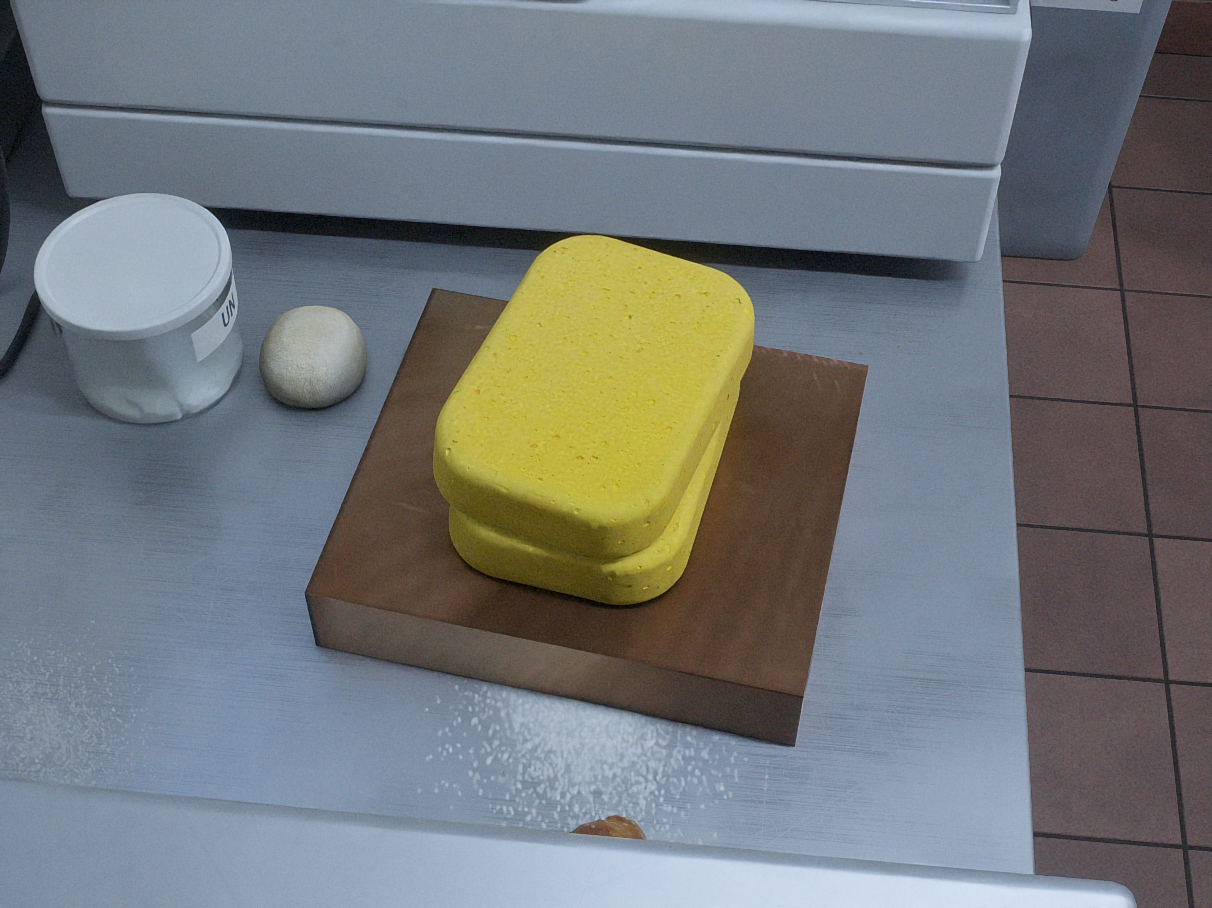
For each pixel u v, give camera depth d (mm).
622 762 935
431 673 970
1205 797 1903
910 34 1005
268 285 1155
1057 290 2380
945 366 1112
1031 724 1960
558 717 951
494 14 1024
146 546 1023
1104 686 1991
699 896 502
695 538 965
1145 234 2449
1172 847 1867
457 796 923
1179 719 1964
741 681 908
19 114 1244
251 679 967
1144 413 2244
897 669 972
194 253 1047
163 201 1074
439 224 1191
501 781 928
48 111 1116
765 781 929
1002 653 979
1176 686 1991
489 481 896
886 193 1099
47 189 1212
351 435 1075
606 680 936
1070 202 2326
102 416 1084
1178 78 2661
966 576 1011
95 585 1005
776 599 940
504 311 969
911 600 1001
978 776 931
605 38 1029
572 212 1138
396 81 1069
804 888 504
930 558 1019
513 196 1132
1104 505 2152
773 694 908
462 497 913
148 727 948
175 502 1043
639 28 1021
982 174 1080
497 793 924
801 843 906
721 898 502
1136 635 2034
